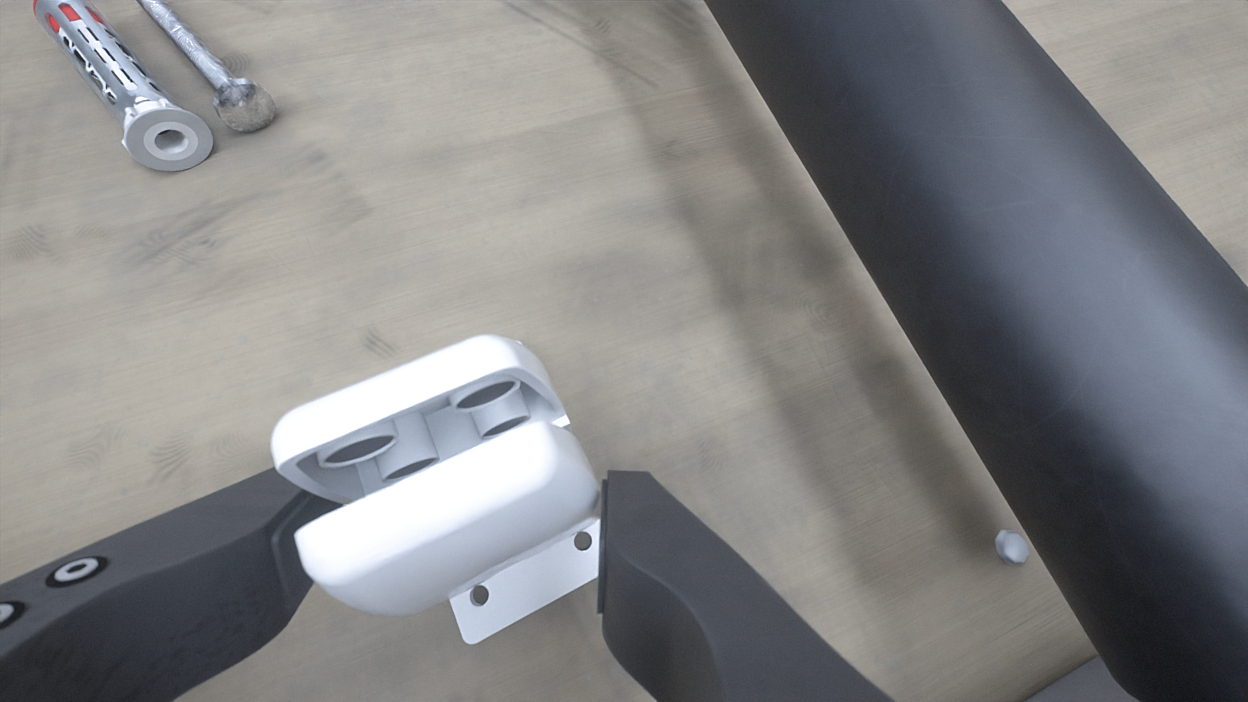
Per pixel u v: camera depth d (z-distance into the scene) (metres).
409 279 0.191
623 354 0.188
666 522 0.085
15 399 0.163
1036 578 0.173
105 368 0.169
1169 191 0.244
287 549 0.084
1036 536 0.119
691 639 0.068
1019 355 0.109
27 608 0.062
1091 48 0.276
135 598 0.068
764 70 0.155
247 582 0.078
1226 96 0.273
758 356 0.193
